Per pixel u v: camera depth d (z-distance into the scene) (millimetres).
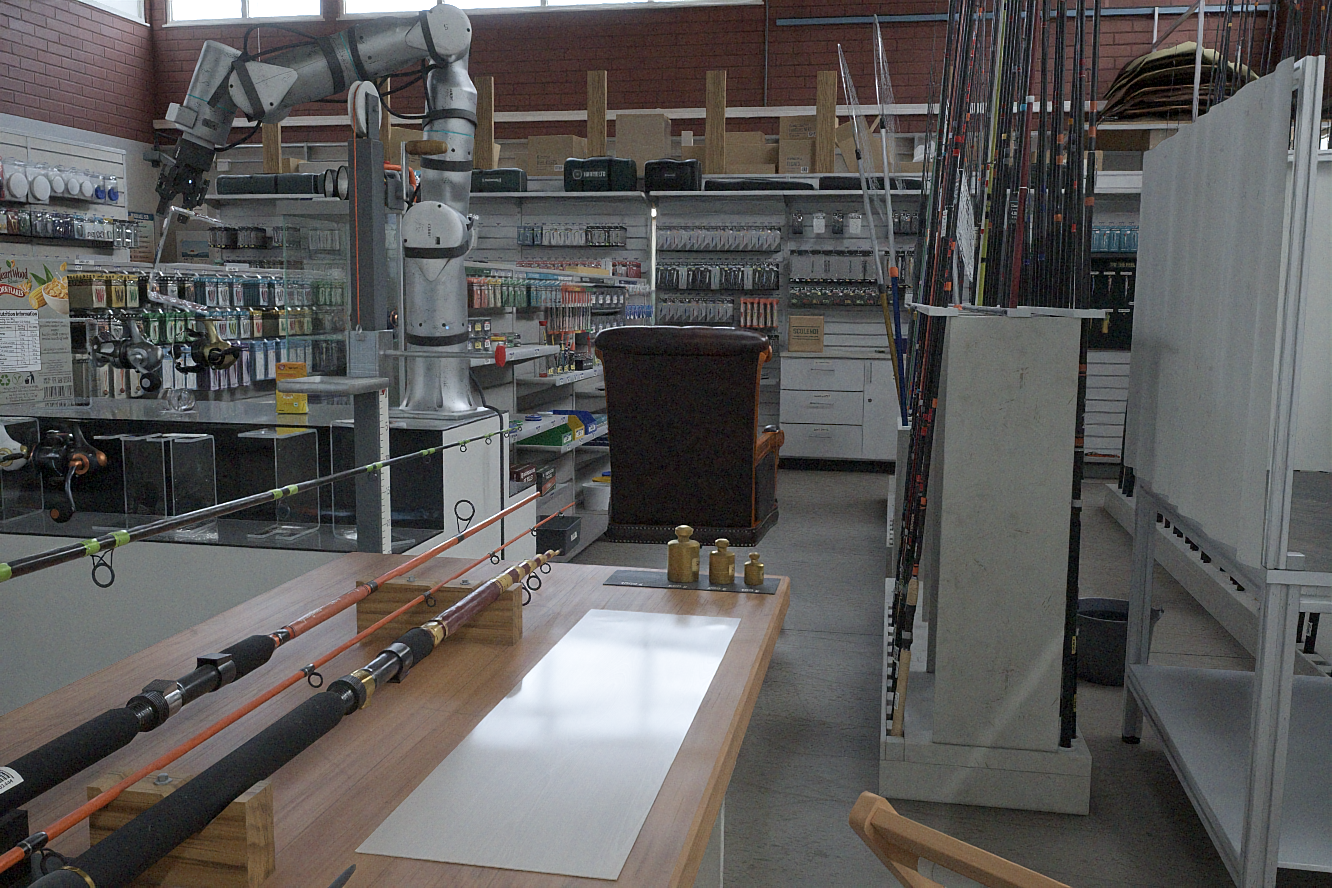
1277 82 1959
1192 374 2468
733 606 1322
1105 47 9789
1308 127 1912
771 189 8480
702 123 10500
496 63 10788
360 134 1710
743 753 3205
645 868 714
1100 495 7530
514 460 4861
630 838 751
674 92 10513
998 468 2787
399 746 902
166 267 4816
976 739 2877
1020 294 4196
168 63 11404
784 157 8798
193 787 666
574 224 9003
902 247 8561
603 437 6031
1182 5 9585
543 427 4456
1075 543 2819
